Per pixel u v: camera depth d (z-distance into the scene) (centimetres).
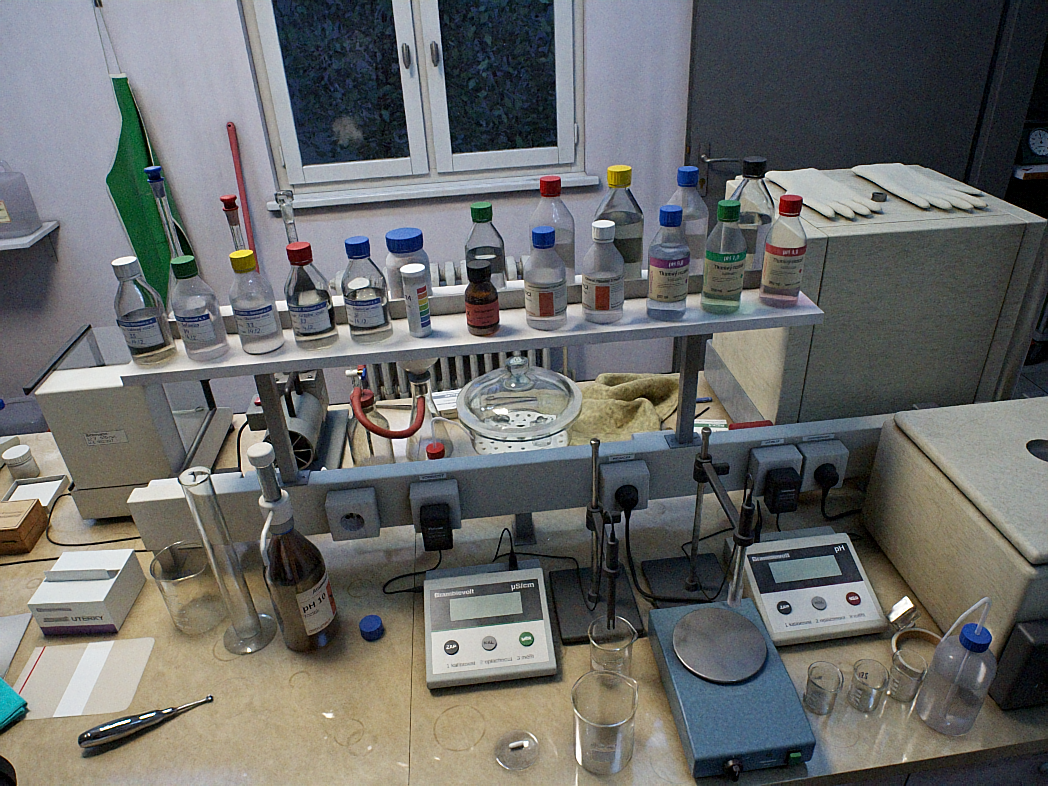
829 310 126.0
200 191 273.2
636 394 166.0
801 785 92.7
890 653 107.3
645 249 303.8
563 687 105.8
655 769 94.2
